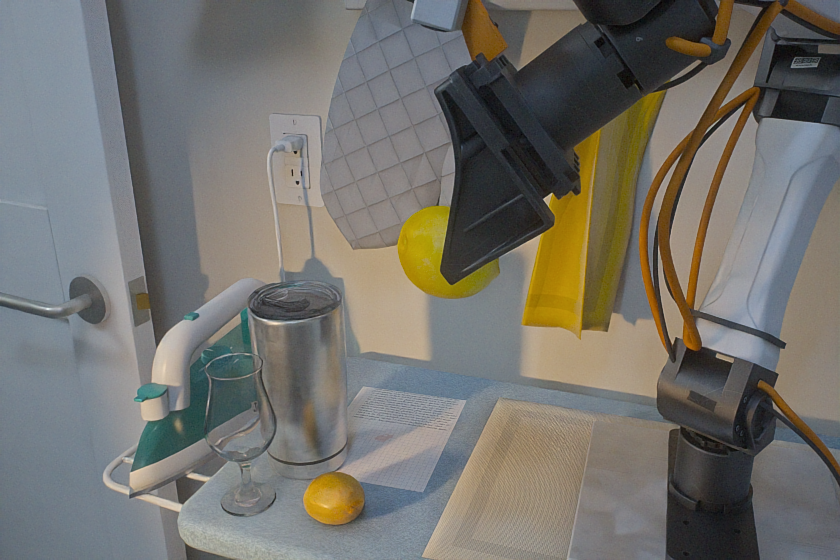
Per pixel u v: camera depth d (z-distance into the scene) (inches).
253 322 28.05
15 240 40.28
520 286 36.98
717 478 25.77
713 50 16.66
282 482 29.88
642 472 29.12
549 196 34.99
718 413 24.03
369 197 35.54
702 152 32.06
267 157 36.21
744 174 31.78
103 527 45.82
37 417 45.18
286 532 27.19
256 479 30.08
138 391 30.34
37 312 37.47
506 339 38.20
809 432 24.31
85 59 33.94
